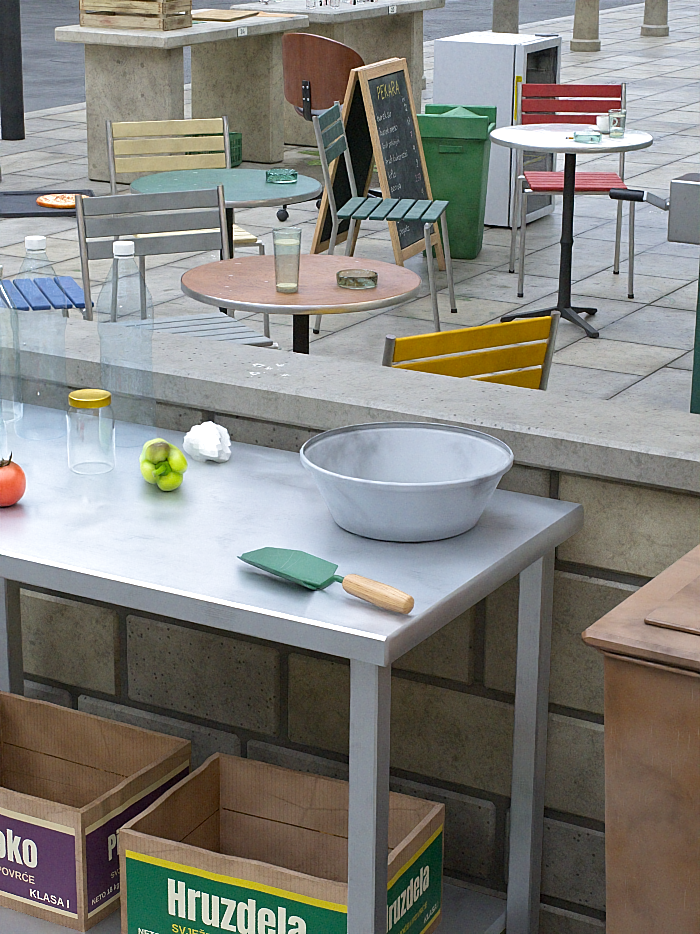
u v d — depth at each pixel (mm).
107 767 3336
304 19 11158
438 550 2753
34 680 3648
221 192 5870
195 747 3488
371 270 5157
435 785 3267
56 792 3408
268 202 6136
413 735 3255
